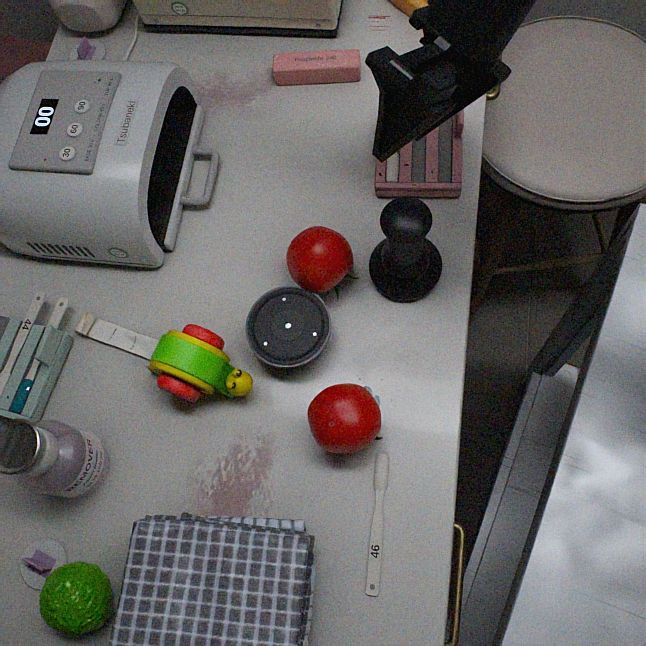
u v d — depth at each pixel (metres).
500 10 0.390
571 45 0.971
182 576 0.499
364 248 0.644
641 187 0.901
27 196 0.598
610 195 0.900
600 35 0.975
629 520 0.596
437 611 0.531
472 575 1.111
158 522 0.505
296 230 0.658
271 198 0.672
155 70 0.624
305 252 0.575
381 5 0.742
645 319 0.656
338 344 0.613
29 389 0.606
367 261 0.639
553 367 1.152
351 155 0.680
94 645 0.547
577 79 0.955
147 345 0.626
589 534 0.595
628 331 0.653
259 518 0.548
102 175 0.587
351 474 0.573
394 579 0.542
